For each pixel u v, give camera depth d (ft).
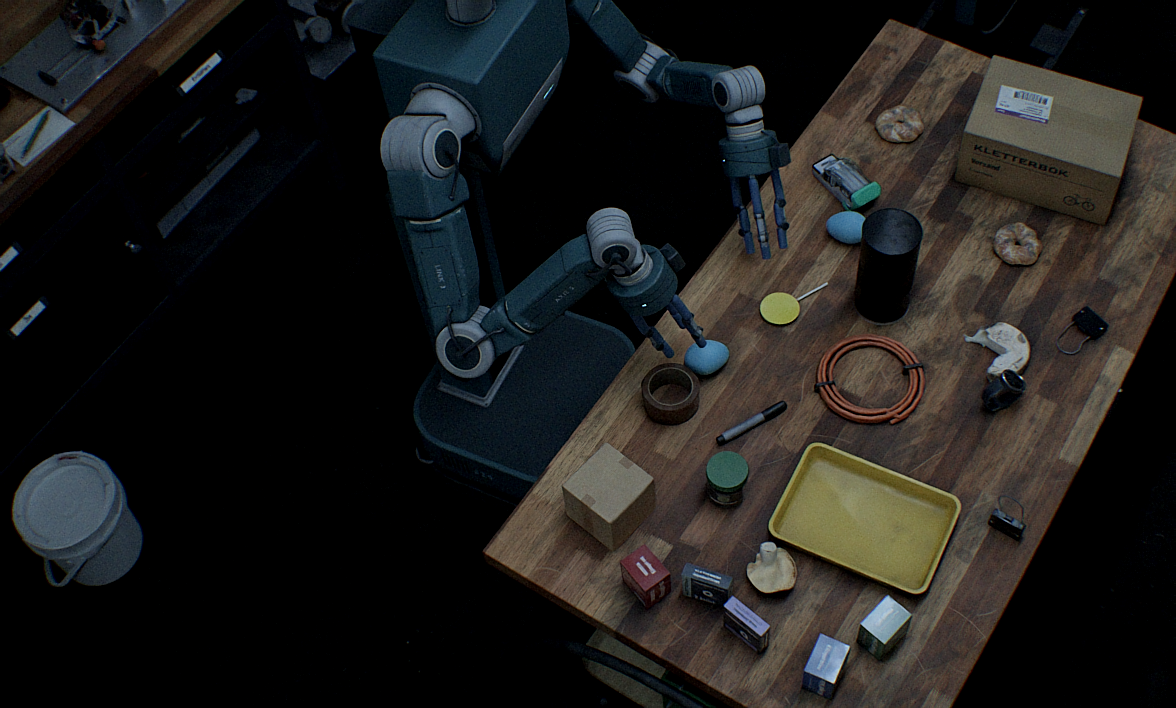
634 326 11.283
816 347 7.724
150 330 11.653
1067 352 7.547
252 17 10.320
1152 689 9.156
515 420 9.848
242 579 10.216
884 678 6.580
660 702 8.731
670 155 12.334
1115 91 8.077
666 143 12.422
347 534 10.375
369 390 11.120
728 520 7.147
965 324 7.735
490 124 6.935
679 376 7.576
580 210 12.040
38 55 9.678
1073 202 8.024
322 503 10.547
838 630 6.745
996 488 7.124
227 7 9.881
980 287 7.875
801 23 13.211
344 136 12.794
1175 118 12.177
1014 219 8.144
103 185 9.730
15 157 9.129
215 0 9.897
